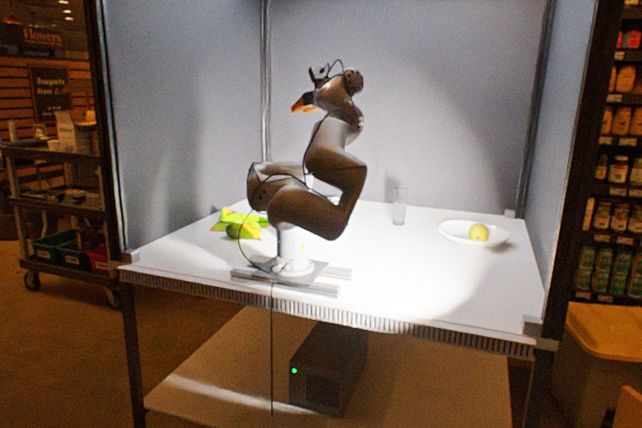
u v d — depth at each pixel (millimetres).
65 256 2835
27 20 11948
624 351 1712
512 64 1931
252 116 2241
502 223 1973
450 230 1800
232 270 1330
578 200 971
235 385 1751
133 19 1430
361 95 2172
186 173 1781
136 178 1521
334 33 2142
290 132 2337
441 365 1912
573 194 979
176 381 1765
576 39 1278
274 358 1930
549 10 1814
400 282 1352
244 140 2191
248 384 1759
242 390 1724
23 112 5831
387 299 1242
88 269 2833
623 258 2119
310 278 1274
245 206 2134
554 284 1029
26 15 10975
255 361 1905
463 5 1937
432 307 1203
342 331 1804
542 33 1833
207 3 1788
